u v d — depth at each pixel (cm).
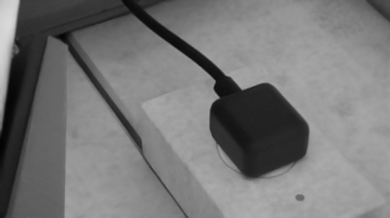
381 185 54.8
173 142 51.5
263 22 64.8
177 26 64.5
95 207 53.7
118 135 57.5
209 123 50.9
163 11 65.6
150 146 54.3
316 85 60.5
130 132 59.1
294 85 60.5
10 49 14.4
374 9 65.8
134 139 58.9
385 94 60.0
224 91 51.4
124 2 58.0
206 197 49.5
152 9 65.7
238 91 50.8
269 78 54.9
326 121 58.3
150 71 61.4
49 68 14.7
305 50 62.8
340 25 64.6
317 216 47.9
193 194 50.9
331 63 62.0
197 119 52.6
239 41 63.4
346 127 58.0
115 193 54.4
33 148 13.6
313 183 49.4
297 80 60.9
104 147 56.8
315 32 64.1
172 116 52.7
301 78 61.0
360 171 55.6
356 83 60.7
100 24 64.6
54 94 14.4
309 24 64.7
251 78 54.9
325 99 59.7
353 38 63.7
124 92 60.1
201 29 64.3
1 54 14.0
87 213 53.4
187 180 51.0
